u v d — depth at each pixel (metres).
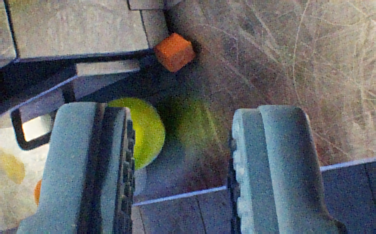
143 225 2.073
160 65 0.626
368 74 0.461
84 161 0.078
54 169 0.078
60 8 0.527
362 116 0.469
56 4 0.525
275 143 0.081
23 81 0.746
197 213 1.869
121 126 0.084
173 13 0.607
